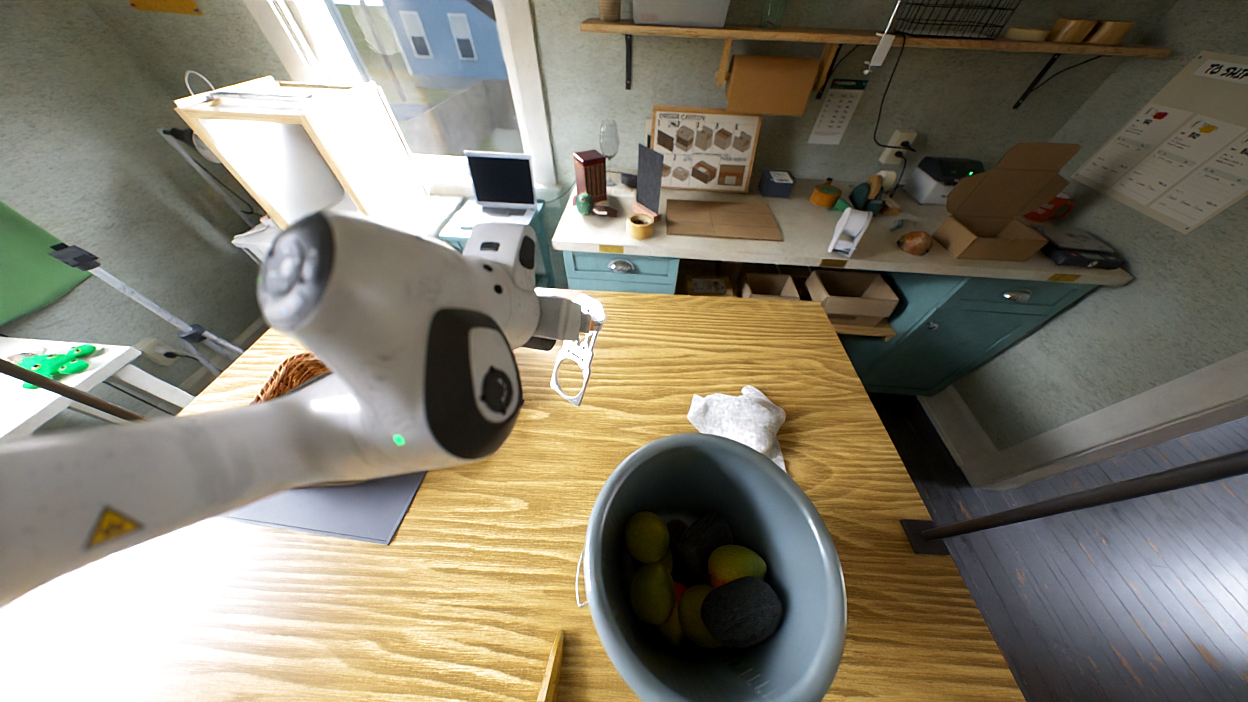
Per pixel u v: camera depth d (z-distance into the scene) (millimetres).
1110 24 978
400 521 593
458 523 595
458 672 470
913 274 1374
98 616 499
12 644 477
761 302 1025
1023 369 1361
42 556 120
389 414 188
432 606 517
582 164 1161
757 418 693
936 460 1592
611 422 737
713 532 494
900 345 1426
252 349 848
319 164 1486
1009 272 1069
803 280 1587
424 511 607
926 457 1601
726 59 1107
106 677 457
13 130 1097
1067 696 1071
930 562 575
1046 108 1250
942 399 1693
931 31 1049
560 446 697
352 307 165
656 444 416
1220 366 892
